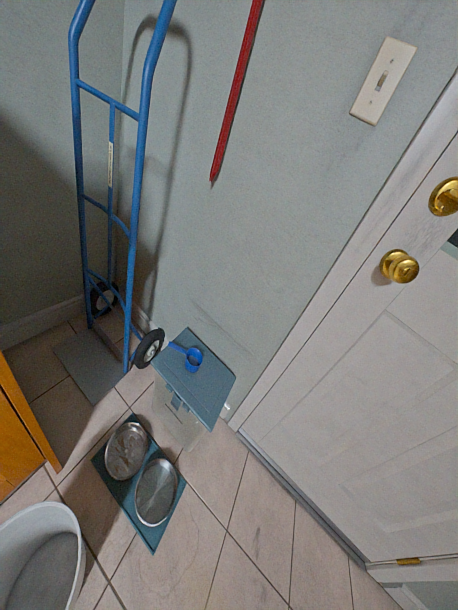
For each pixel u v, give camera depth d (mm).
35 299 758
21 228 613
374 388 530
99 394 769
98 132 689
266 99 458
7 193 543
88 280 809
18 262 647
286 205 511
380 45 330
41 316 802
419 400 474
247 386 802
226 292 712
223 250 664
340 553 743
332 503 746
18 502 492
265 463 878
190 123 584
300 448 750
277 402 742
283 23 394
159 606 480
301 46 391
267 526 710
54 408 672
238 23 437
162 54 562
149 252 884
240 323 721
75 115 511
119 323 1067
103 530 530
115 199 887
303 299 564
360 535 716
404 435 517
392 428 530
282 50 410
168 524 600
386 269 425
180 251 775
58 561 456
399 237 402
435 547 562
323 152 430
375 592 696
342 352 548
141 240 890
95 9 524
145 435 704
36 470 547
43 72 495
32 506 354
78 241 817
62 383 738
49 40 477
